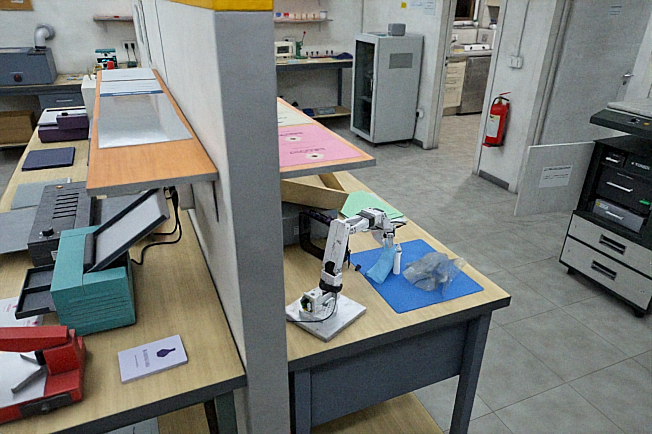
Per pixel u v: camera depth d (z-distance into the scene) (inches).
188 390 41.20
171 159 40.30
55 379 39.92
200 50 36.08
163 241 65.46
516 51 157.63
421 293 54.54
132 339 47.14
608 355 94.79
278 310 40.49
